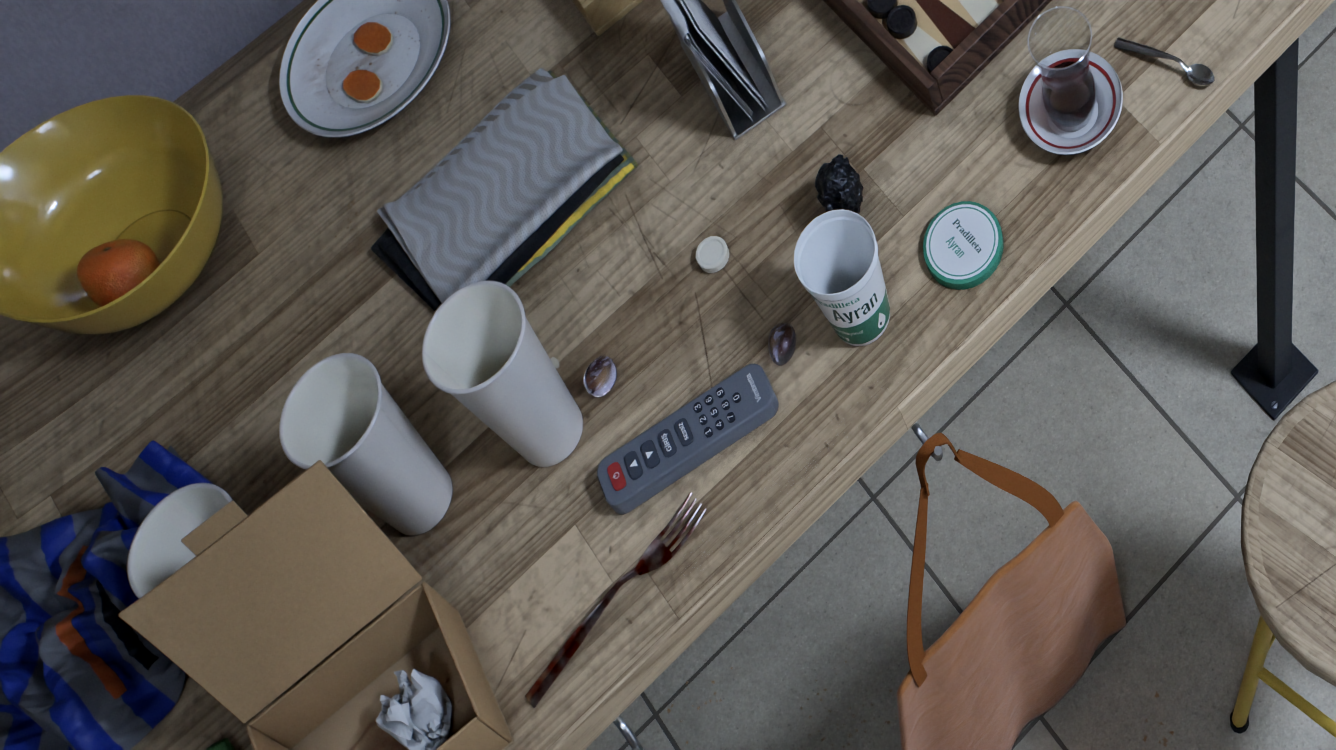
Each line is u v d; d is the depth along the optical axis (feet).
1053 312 6.985
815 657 6.386
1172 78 4.327
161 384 4.205
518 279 4.237
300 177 4.466
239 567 3.365
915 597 4.632
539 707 3.705
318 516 3.425
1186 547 6.441
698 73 4.462
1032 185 4.218
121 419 4.168
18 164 4.282
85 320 4.033
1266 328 6.345
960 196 4.223
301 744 3.710
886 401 3.973
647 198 4.313
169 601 3.303
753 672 6.383
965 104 4.354
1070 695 6.215
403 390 4.120
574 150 4.351
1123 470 6.619
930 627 6.395
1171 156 4.297
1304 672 6.166
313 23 4.644
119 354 4.260
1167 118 4.271
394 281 4.275
